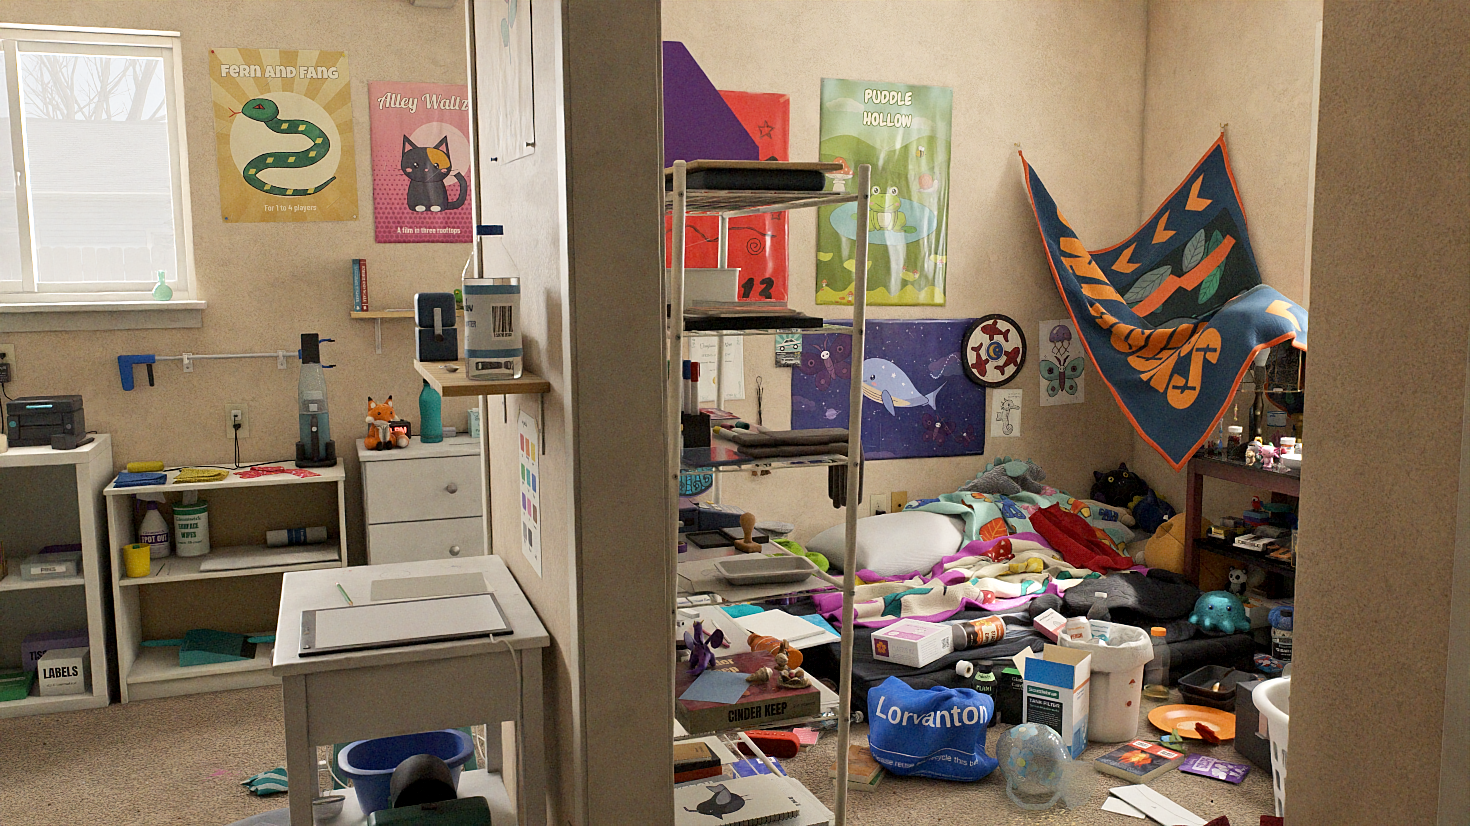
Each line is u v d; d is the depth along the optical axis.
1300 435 4.115
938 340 4.836
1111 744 3.255
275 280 4.004
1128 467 5.220
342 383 4.111
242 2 3.878
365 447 3.927
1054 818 2.825
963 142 4.784
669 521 1.775
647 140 1.695
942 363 4.857
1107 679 3.229
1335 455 1.708
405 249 4.130
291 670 1.846
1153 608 3.918
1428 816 1.589
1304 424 1.759
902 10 4.635
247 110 3.918
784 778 2.350
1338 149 1.677
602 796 1.783
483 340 1.929
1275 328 3.880
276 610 4.094
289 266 4.014
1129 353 4.453
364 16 4.003
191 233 3.982
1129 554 4.642
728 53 4.427
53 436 3.533
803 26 4.510
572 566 1.757
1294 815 1.815
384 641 1.926
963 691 3.061
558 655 1.976
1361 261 1.649
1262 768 3.075
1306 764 1.787
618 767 1.786
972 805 2.896
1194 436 4.109
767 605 4.040
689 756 2.328
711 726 1.997
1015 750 2.921
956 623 3.821
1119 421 5.178
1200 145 4.732
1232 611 3.793
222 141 3.902
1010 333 4.928
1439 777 1.571
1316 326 1.729
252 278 3.980
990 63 4.784
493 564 2.447
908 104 4.680
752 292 4.554
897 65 4.653
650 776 1.805
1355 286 1.660
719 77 4.426
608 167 1.681
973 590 3.955
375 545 3.813
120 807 2.927
